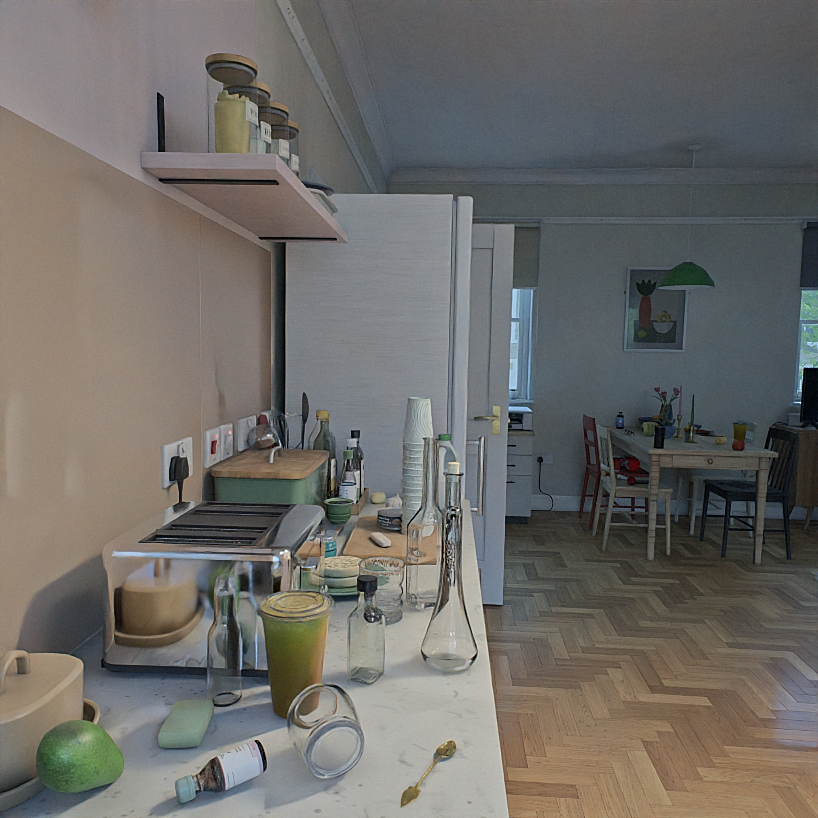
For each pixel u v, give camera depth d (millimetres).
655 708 2738
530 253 5862
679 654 3228
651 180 5749
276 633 871
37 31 972
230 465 1678
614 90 4008
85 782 724
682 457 4594
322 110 3000
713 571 4461
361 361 2218
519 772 2306
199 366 1586
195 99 1547
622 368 5915
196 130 1555
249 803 736
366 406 2230
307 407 2108
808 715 2728
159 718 898
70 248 1048
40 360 978
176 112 1444
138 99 1273
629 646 3298
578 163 5550
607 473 5349
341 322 2211
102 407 1152
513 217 5835
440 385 2210
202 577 980
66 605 1062
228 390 1796
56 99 1017
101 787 761
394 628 1190
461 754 829
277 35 2235
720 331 5843
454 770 798
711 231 5779
